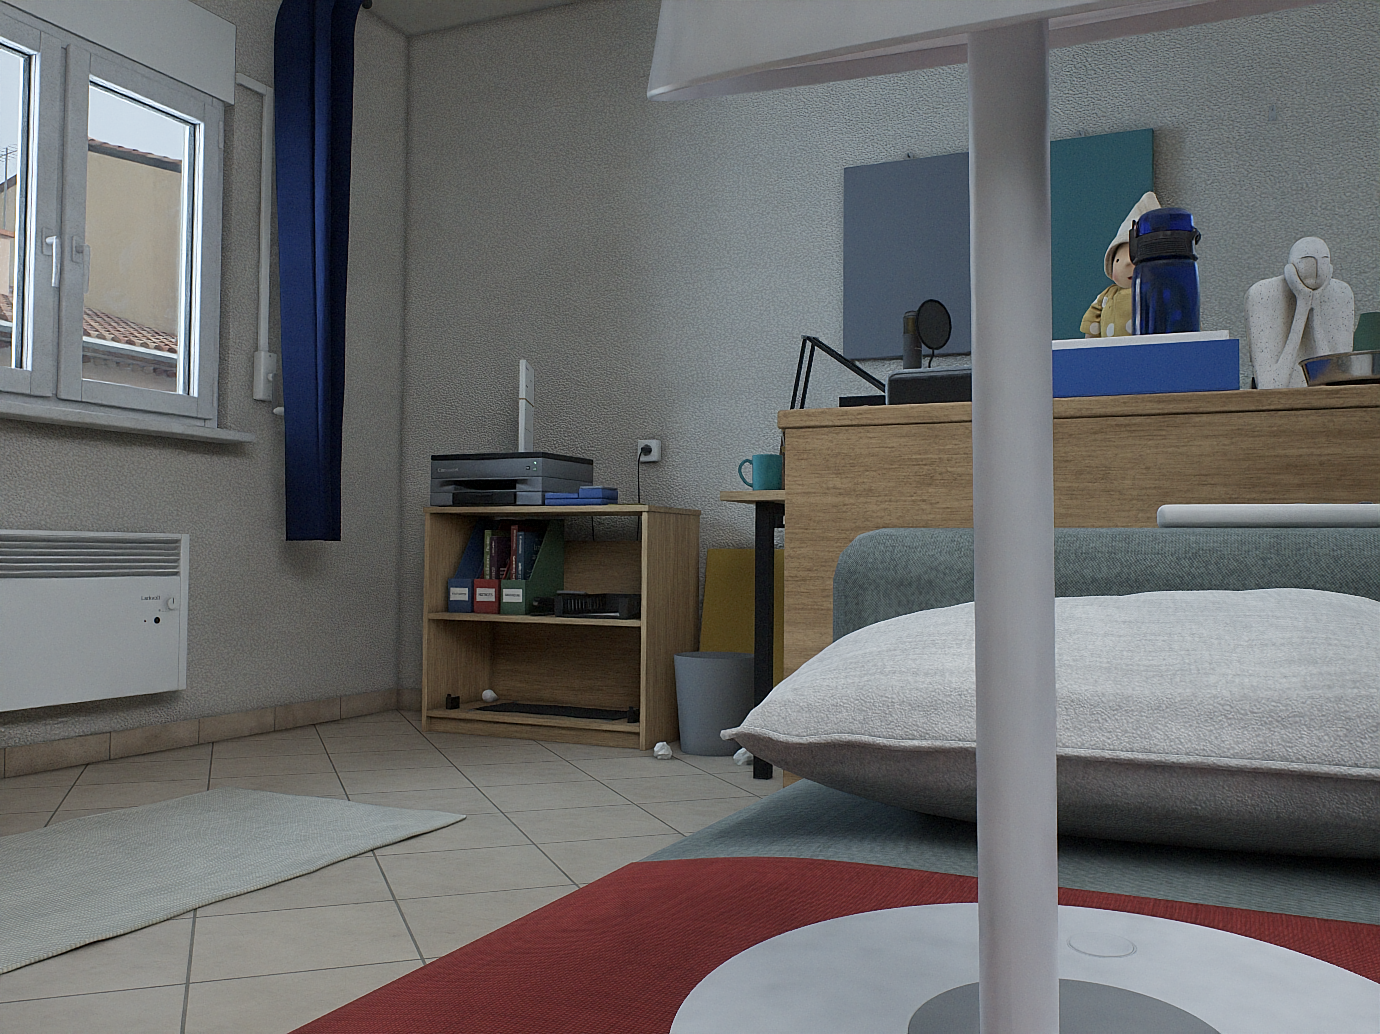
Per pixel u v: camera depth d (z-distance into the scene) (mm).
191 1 3598
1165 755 519
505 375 4309
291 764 3268
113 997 1557
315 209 3661
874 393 3742
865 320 3725
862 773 571
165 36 3511
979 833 225
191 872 2148
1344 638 541
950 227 3623
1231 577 900
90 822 2520
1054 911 221
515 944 434
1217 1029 290
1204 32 3381
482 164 4381
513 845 2388
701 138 4019
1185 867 532
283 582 3930
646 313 4082
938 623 620
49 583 3046
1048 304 218
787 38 223
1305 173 3263
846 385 3780
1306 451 1150
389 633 4417
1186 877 515
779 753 580
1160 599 640
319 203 3644
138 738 3398
